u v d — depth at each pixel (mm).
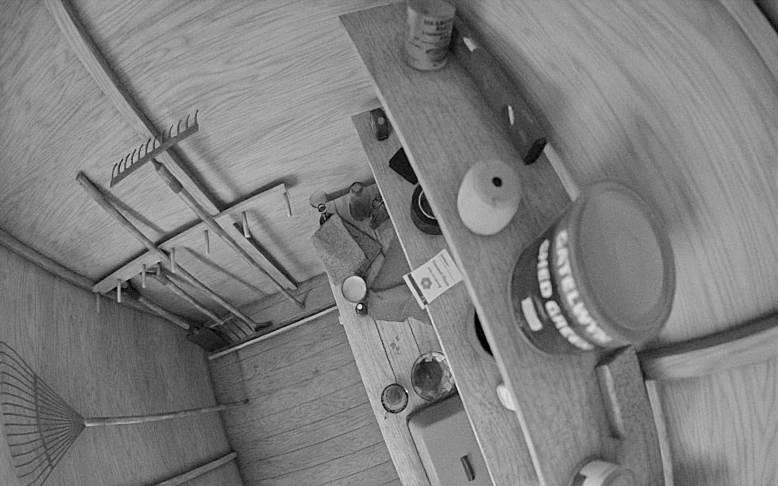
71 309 732
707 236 211
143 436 913
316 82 749
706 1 104
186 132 567
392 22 545
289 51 629
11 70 167
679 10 144
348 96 842
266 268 1589
